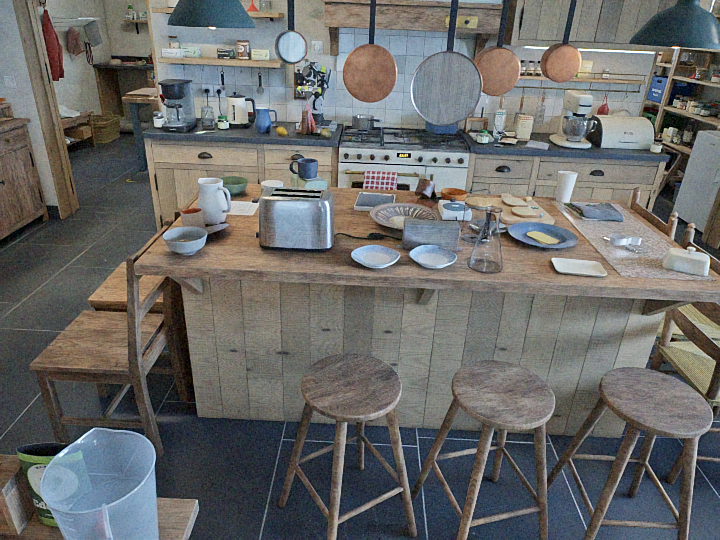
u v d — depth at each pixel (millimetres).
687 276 1782
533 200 2430
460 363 2211
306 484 1779
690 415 1572
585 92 3920
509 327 2124
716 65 5246
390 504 2000
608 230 2154
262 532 1872
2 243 4013
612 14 3400
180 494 2005
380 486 2075
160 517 1004
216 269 1713
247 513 1940
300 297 2092
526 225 2125
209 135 3546
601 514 1668
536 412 1556
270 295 2092
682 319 2084
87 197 5040
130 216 4629
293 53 1669
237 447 2231
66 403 2437
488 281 1702
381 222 2024
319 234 1818
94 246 4027
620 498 2066
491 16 3239
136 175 5755
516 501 2034
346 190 2520
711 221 4486
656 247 2007
